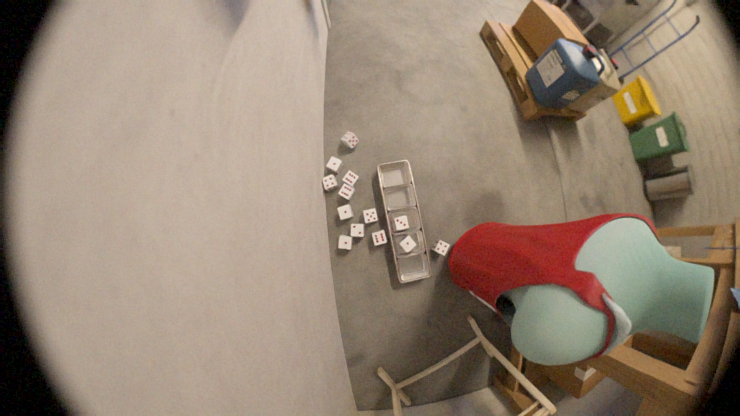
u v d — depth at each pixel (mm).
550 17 622
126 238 80
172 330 102
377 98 910
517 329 254
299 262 474
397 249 804
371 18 1015
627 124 995
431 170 863
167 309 105
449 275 796
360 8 1034
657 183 781
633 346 414
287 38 426
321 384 406
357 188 840
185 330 117
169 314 105
